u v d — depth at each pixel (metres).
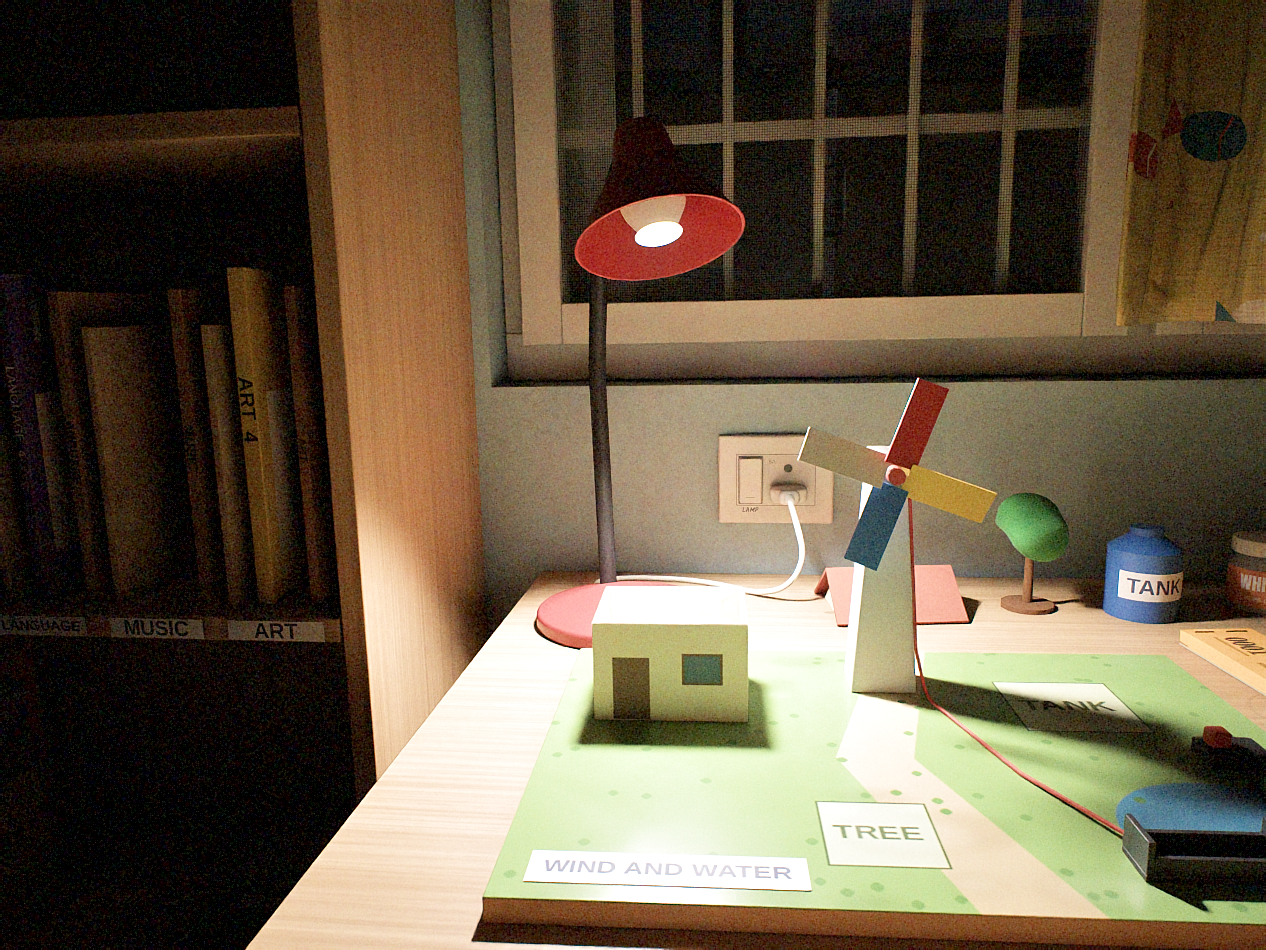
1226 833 0.384
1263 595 0.713
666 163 0.579
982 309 0.828
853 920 0.357
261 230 0.852
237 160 0.645
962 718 0.521
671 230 0.603
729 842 0.403
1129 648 0.653
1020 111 0.845
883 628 0.550
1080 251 0.826
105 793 0.984
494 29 0.856
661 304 0.861
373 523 0.626
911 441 0.511
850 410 0.826
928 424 0.510
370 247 0.620
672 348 0.889
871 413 0.824
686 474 0.854
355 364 0.597
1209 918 0.347
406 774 0.493
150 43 0.833
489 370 0.859
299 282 0.683
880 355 0.867
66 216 0.872
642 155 0.587
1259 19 0.665
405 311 0.684
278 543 0.653
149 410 0.685
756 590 0.788
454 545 0.800
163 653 0.945
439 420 0.760
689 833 0.411
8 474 0.663
